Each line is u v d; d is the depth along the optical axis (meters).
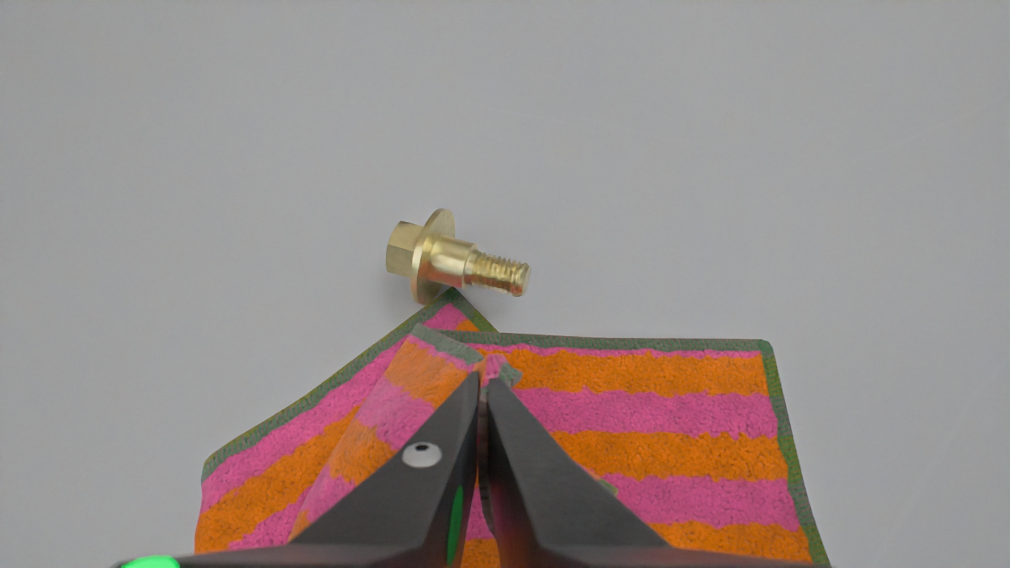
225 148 0.249
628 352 0.188
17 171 0.247
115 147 0.252
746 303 0.198
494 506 0.107
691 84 0.257
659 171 0.231
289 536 0.146
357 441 0.136
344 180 0.236
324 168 0.240
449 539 0.086
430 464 0.086
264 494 0.166
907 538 0.158
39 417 0.187
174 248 0.221
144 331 0.203
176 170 0.243
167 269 0.216
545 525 0.073
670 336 0.193
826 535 0.159
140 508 0.171
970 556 0.155
